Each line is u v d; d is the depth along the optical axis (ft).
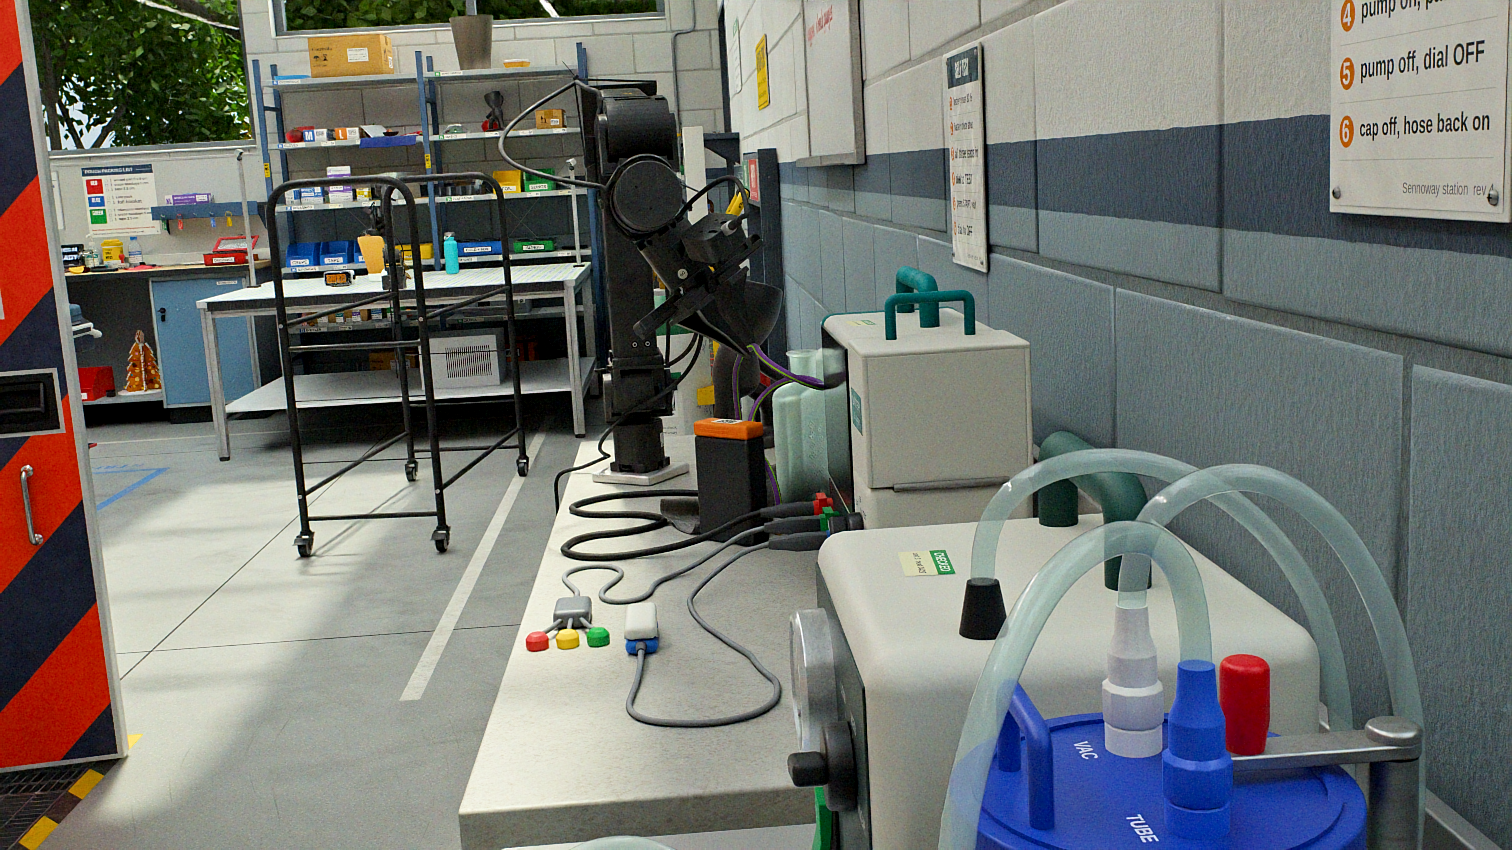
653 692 3.411
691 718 3.235
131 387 27.126
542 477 19.986
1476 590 2.039
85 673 10.487
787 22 12.550
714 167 28.204
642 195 4.421
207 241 27.744
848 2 7.978
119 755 10.625
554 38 27.638
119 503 19.864
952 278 5.793
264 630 13.686
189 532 17.894
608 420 5.728
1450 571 2.106
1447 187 2.008
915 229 6.644
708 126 28.070
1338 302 2.407
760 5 15.793
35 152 9.898
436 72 26.244
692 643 3.748
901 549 2.231
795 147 12.588
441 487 16.200
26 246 9.976
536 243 26.982
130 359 27.079
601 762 3.021
